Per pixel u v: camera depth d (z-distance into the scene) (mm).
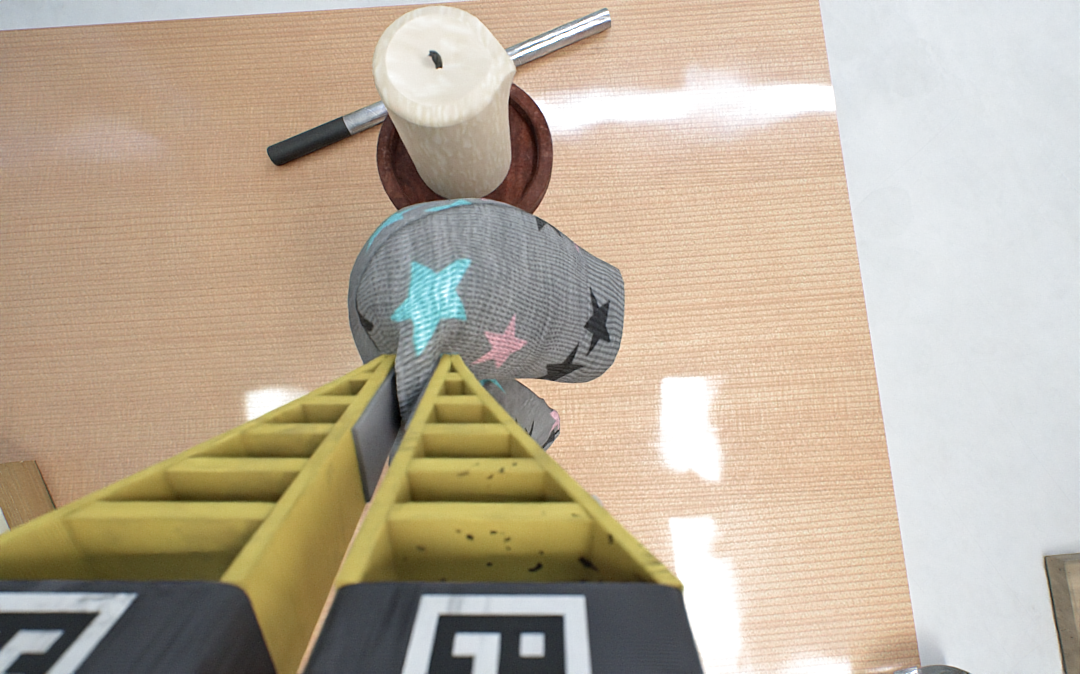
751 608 400
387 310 114
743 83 454
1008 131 451
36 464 410
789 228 438
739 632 398
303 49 456
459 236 120
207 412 417
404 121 153
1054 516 411
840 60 458
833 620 400
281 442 89
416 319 110
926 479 414
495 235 126
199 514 69
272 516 68
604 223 438
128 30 458
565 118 449
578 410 419
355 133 440
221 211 438
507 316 127
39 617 54
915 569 406
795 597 402
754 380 422
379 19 460
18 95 450
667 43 459
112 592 57
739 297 431
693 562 404
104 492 73
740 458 414
